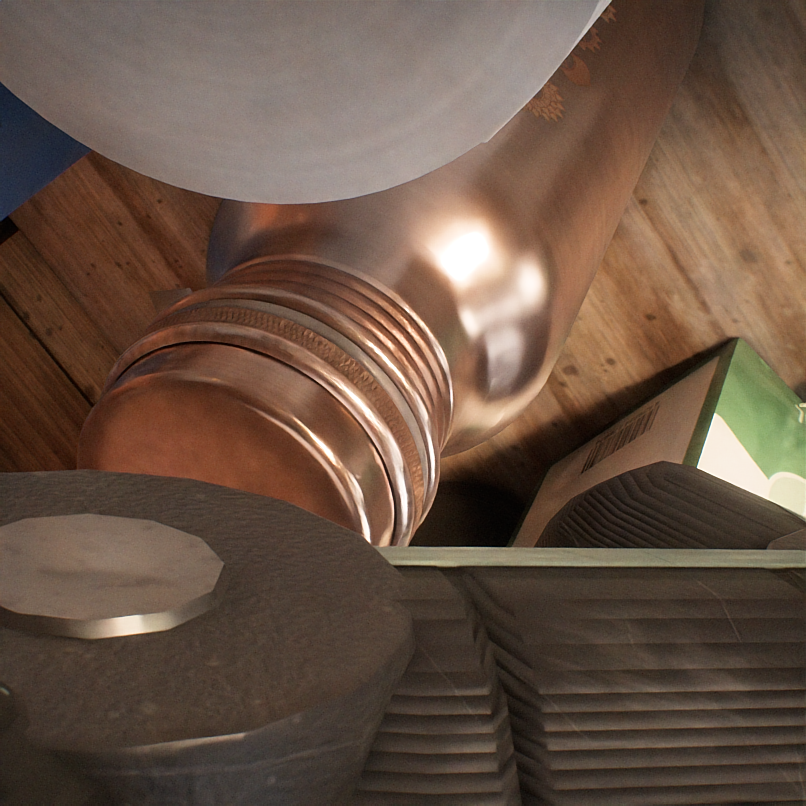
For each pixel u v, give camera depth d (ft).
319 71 0.659
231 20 0.661
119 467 0.731
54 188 1.747
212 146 0.704
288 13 0.648
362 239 0.803
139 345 0.731
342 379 0.700
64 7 0.691
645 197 1.475
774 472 1.412
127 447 0.721
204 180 0.717
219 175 0.712
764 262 1.469
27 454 2.344
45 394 2.418
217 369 0.687
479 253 0.819
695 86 1.390
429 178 0.818
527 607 0.164
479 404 0.860
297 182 0.697
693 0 1.274
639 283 1.534
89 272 1.803
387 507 0.716
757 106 1.380
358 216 0.813
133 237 1.746
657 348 1.572
